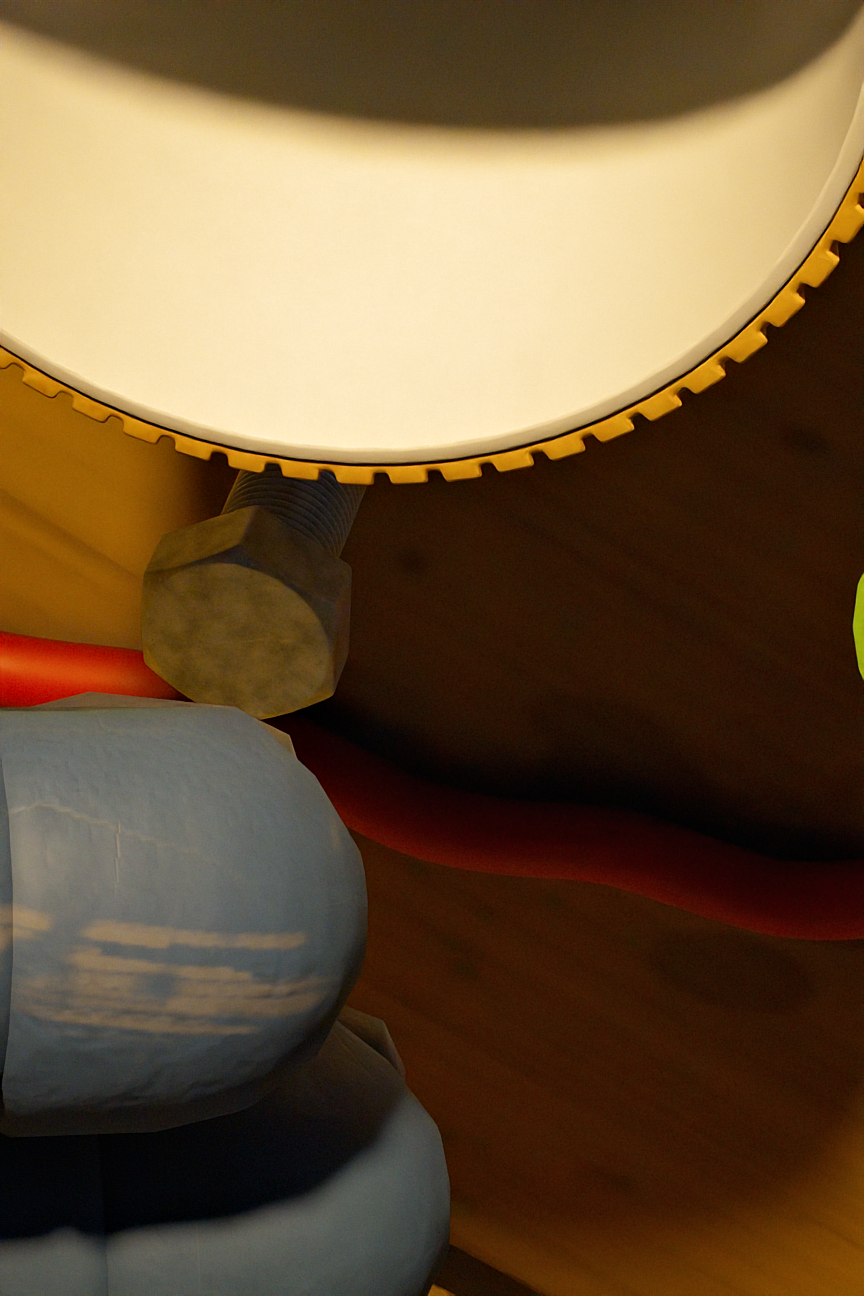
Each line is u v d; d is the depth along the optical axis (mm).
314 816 103
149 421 290
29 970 97
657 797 451
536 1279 517
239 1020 100
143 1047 99
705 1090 483
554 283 296
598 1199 502
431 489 427
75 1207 109
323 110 322
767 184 278
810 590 424
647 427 414
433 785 453
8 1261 109
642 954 469
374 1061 116
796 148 275
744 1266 505
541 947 473
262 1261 110
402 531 432
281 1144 111
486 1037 486
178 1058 100
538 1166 501
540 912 469
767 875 445
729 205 284
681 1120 488
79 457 436
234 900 99
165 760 101
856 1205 491
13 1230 109
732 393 408
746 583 426
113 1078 100
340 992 103
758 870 446
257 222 309
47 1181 110
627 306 286
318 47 329
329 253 307
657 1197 499
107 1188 110
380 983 484
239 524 386
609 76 319
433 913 473
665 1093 485
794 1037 473
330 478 407
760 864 446
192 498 436
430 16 335
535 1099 492
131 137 309
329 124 321
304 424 290
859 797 443
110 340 293
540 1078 489
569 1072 487
